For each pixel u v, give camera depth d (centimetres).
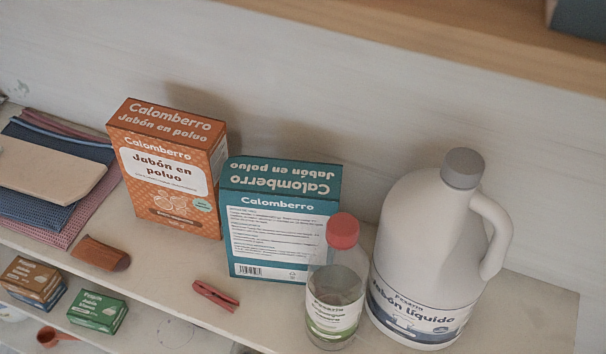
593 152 63.2
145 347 105.6
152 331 107.7
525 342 75.5
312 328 71.2
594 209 68.8
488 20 30.5
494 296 80.0
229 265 79.3
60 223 86.2
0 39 93.1
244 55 73.8
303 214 68.3
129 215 88.7
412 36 31.3
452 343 75.3
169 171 76.4
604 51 28.8
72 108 99.1
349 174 82.2
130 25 78.4
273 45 70.7
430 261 59.6
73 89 94.9
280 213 68.6
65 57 89.5
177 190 79.1
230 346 105.9
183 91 83.9
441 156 72.6
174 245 85.1
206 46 75.4
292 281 80.2
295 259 75.9
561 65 29.1
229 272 80.6
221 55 75.5
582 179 66.4
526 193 71.3
